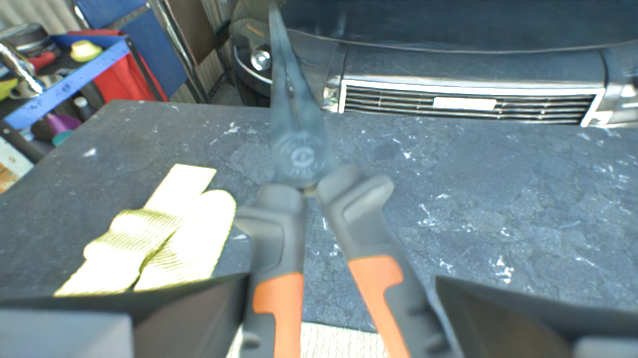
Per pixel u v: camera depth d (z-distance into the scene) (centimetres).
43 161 47.3
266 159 45.3
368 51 82.0
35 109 63.1
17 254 35.3
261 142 48.3
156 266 31.7
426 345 7.3
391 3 91.5
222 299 7.6
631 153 42.8
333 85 84.6
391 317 7.7
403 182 40.8
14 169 56.5
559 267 31.3
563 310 5.0
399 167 42.9
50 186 43.3
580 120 79.9
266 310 8.3
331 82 84.4
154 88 99.3
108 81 105.5
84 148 49.2
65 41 90.9
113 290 30.9
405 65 78.7
